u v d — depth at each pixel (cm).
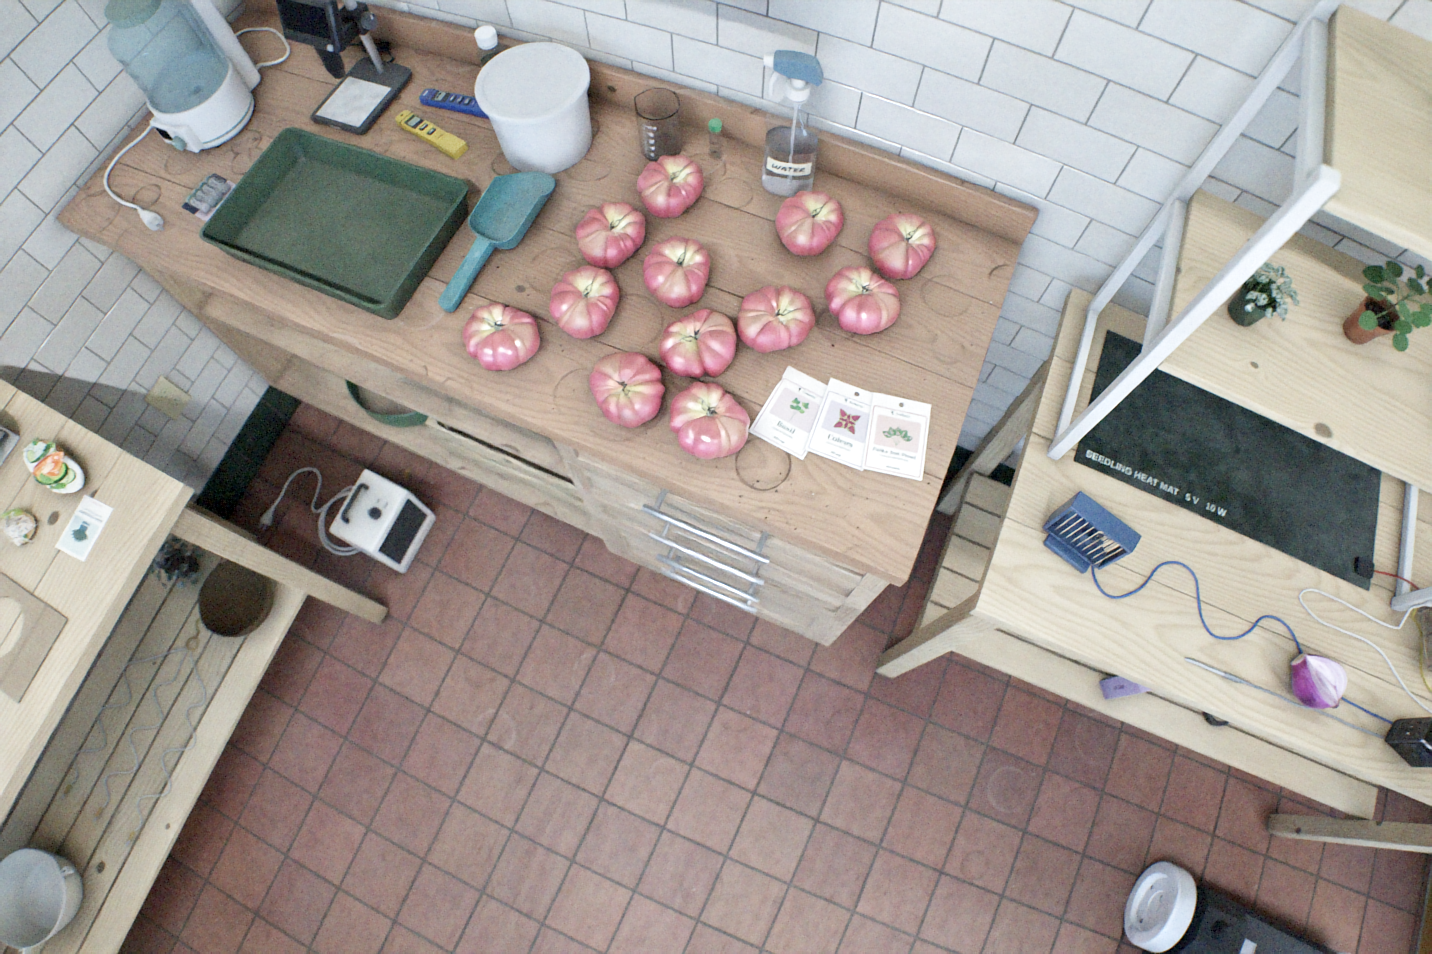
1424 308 68.3
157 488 102.1
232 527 179.6
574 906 161.8
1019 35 84.8
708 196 116.4
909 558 96.9
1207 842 164.8
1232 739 144.8
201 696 147.7
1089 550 97.5
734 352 102.4
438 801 169.3
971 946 158.4
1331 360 76.7
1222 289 64.0
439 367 106.2
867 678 179.5
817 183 117.4
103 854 136.1
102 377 139.9
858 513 99.0
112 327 137.9
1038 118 94.2
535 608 185.2
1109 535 89.2
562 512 175.8
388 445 199.8
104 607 96.0
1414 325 72.4
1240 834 165.2
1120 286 103.5
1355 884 160.0
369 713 176.0
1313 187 51.0
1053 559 98.8
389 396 147.7
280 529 191.7
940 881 163.5
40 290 120.4
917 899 162.2
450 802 169.3
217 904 159.7
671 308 109.4
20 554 98.5
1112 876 162.9
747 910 161.8
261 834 165.6
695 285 104.7
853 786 171.1
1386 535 99.7
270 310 110.0
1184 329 70.7
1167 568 98.3
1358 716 90.9
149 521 100.4
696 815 168.9
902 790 170.7
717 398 98.5
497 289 110.6
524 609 185.1
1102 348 109.7
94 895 133.2
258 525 192.0
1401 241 50.8
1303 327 78.2
